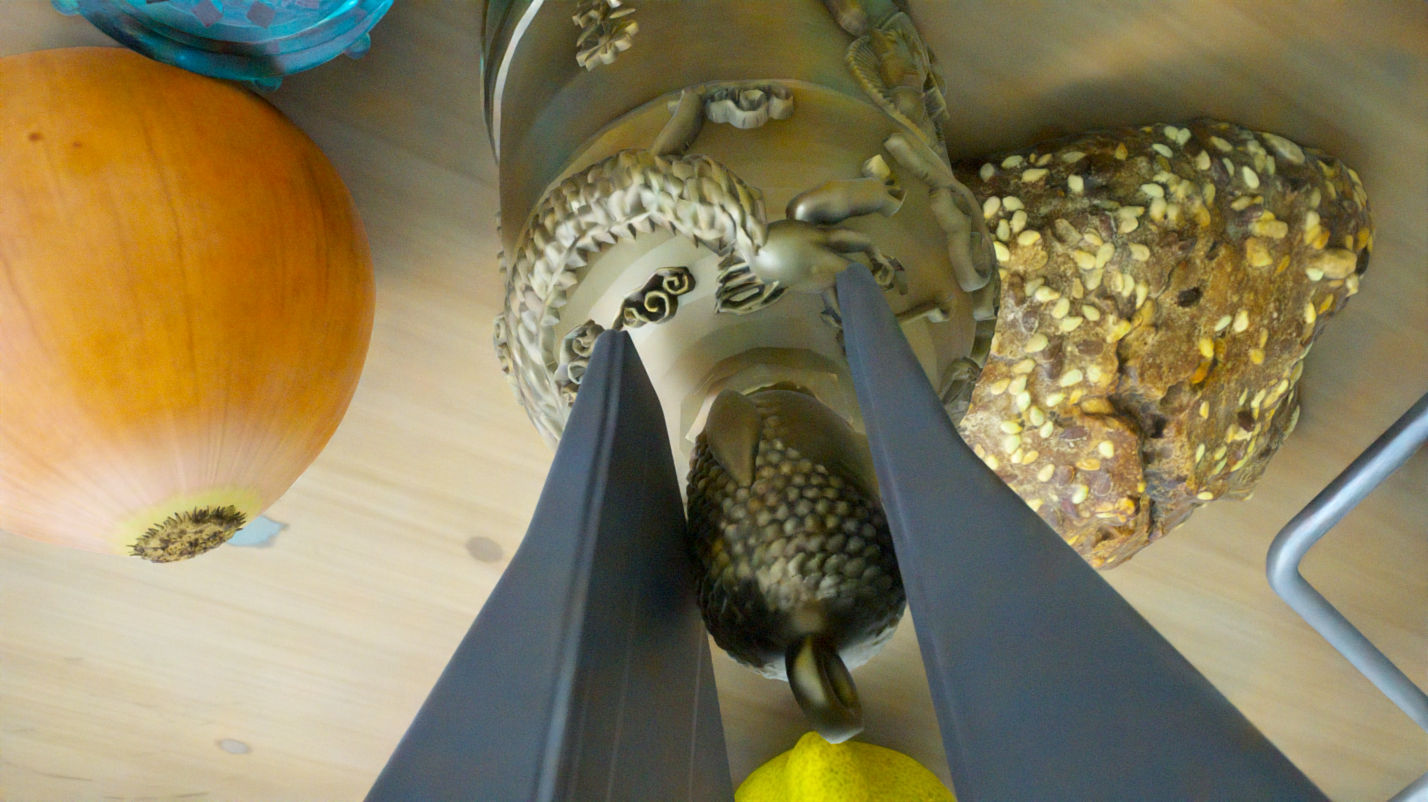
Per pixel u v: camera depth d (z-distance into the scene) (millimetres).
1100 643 77
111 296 164
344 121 226
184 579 292
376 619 304
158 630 301
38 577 288
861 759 310
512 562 101
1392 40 232
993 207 222
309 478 276
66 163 165
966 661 79
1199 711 72
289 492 278
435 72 222
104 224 164
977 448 234
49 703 314
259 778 338
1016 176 224
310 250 183
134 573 289
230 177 175
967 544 87
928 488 92
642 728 102
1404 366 279
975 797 72
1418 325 273
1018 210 221
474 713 90
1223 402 235
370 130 228
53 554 284
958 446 94
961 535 87
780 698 333
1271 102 238
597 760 92
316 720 325
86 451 170
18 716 316
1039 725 74
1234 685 344
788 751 329
